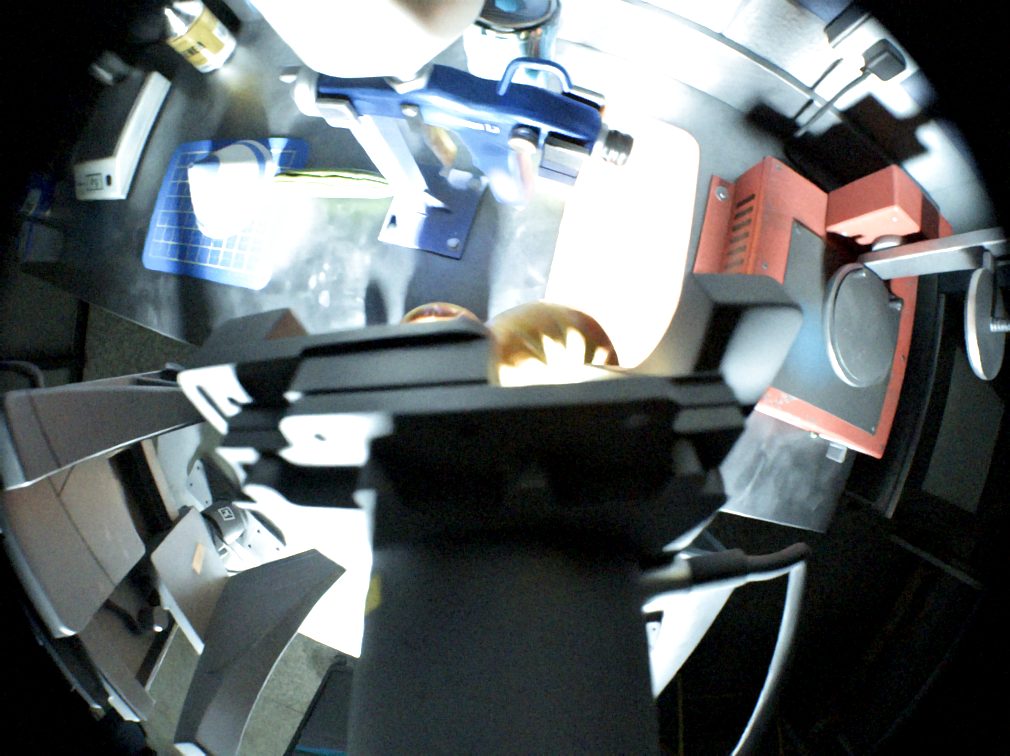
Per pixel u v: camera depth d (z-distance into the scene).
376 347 0.051
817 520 0.460
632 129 0.391
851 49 0.173
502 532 0.053
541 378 0.160
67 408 0.052
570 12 0.320
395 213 0.405
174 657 1.581
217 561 0.134
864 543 1.444
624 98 0.388
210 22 0.285
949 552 1.198
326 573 0.134
